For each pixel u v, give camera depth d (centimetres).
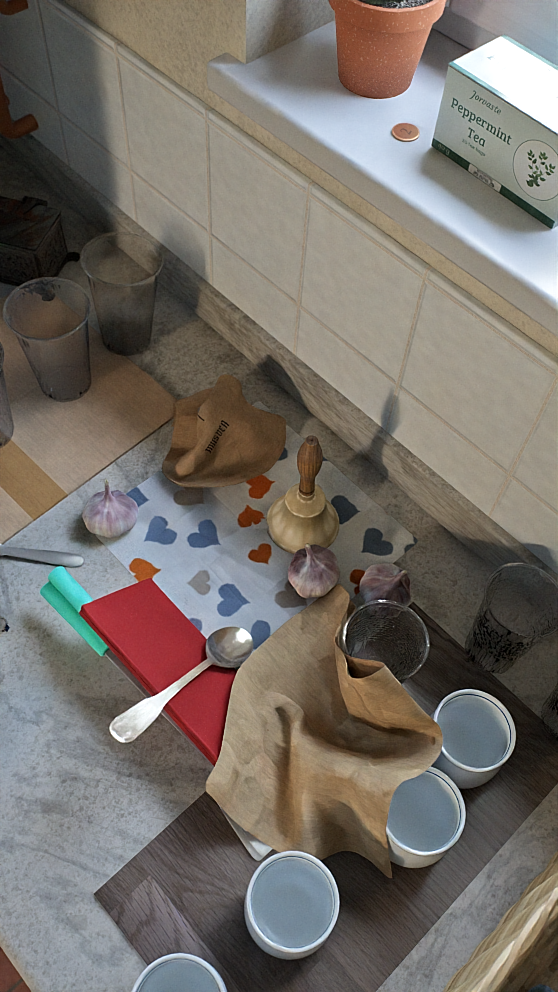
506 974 52.5
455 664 89.0
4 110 113.3
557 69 68.9
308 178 82.7
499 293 69.4
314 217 84.5
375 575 89.9
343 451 102.8
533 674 89.0
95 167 113.2
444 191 72.0
